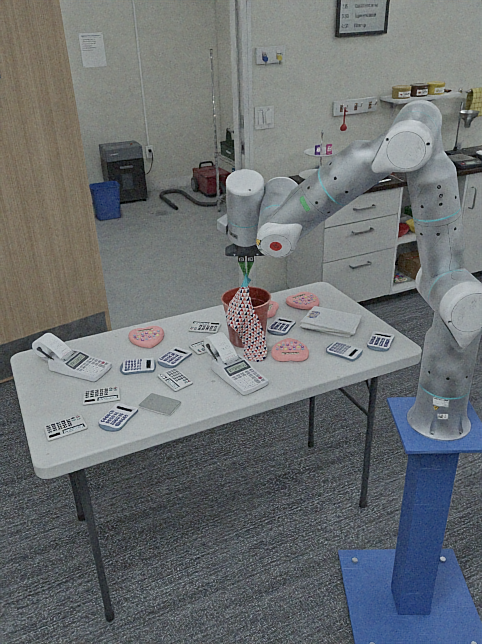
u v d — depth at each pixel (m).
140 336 1.988
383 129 3.656
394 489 2.361
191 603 1.946
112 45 5.421
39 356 1.872
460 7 3.518
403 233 3.583
